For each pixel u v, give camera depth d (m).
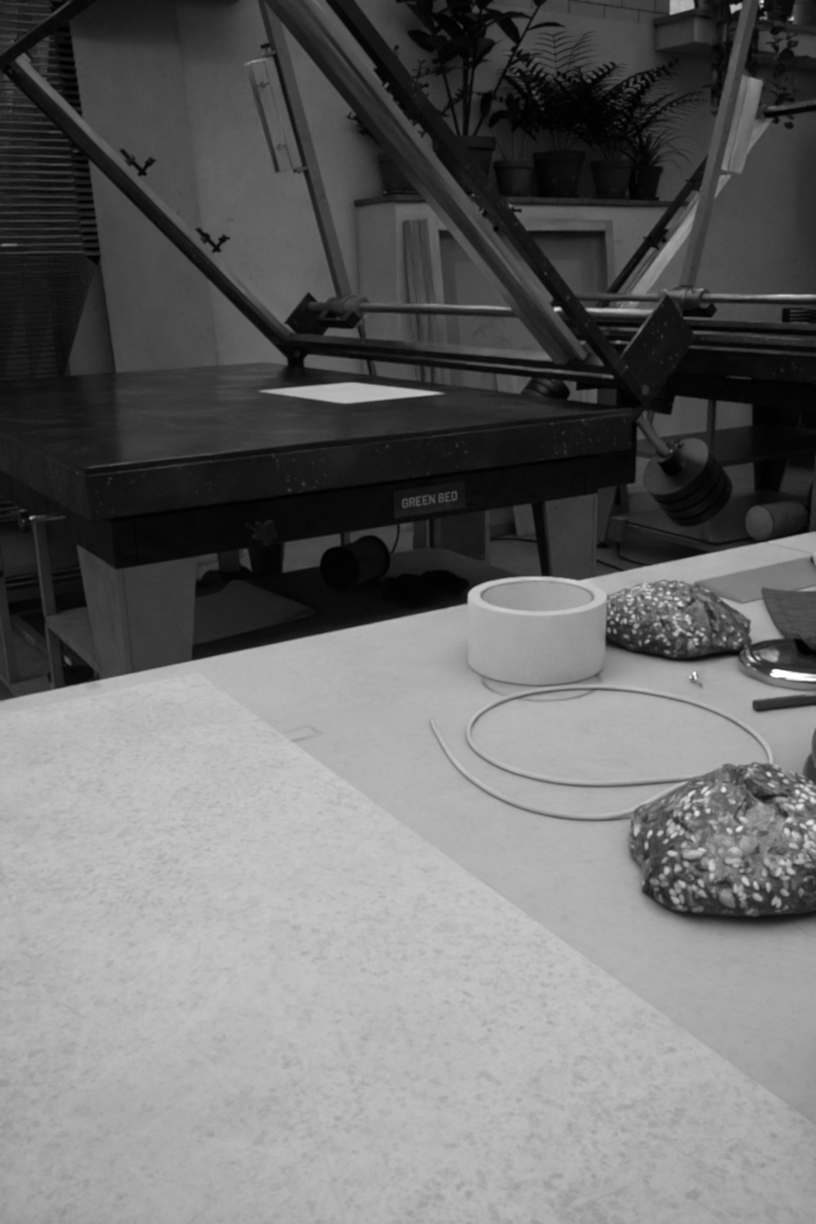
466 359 2.885
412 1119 0.367
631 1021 0.413
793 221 6.651
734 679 0.756
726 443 4.695
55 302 4.368
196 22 4.527
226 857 0.537
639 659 0.799
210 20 4.554
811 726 0.676
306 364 5.162
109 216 4.390
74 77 3.728
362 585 2.677
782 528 4.242
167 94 4.467
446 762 0.639
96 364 4.646
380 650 0.831
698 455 2.568
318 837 0.555
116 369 4.459
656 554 4.718
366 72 2.052
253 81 3.350
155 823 0.573
